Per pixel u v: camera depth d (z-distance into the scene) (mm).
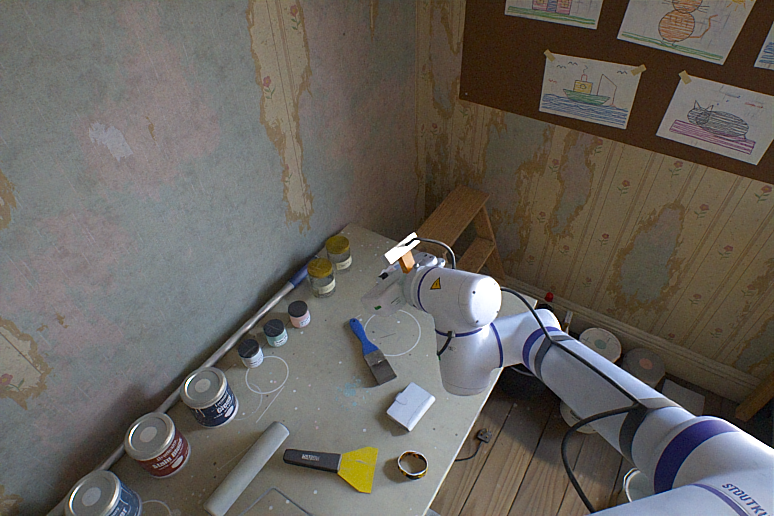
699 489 430
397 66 1663
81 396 1030
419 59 1778
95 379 1046
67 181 841
